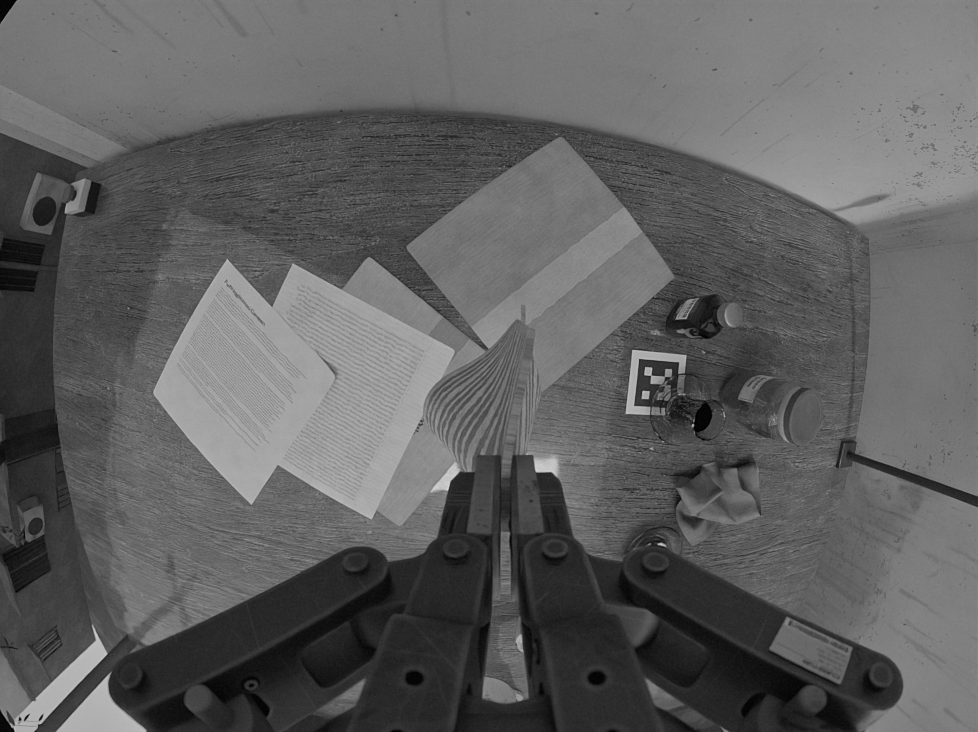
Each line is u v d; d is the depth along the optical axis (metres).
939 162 0.263
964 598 0.287
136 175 0.440
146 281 0.467
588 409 0.550
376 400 0.519
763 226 0.551
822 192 0.541
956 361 0.457
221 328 0.491
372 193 0.496
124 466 0.487
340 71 0.414
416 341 0.517
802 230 0.560
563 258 0.519
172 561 0.512
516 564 0.076
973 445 0.384
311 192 0.487
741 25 0.244
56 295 0.433
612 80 0.417
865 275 0.585
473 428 0.167
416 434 0.528
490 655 0.579
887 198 0.443
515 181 0.508
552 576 0.060
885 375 0.696
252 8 0.243
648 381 0.554
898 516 0.574
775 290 0.563
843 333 0.588
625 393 0.553
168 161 0.448
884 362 0.702
